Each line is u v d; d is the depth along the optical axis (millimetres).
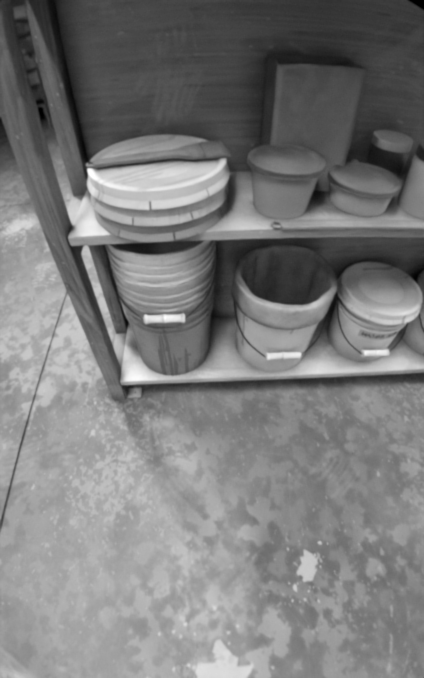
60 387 938
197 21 463
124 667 548
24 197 1652
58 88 500
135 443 832
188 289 635
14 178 1808
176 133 598
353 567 648
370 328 763
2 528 705
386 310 722
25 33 2076
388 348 889
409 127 586
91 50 487
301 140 538
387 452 801
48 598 621
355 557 660
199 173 490
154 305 642
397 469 773
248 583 640
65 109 526
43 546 684
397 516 707
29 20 417
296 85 472
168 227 497
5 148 2133
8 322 1101
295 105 495
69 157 590
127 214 485
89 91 535
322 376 852
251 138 608
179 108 565
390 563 648
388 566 644
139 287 615
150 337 734
